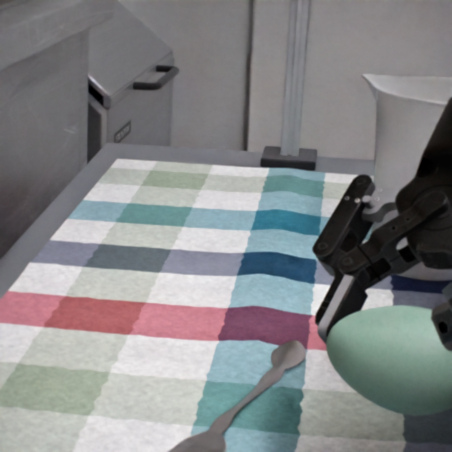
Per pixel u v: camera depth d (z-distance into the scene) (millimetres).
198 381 677
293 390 670
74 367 687
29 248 905
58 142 1314
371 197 583
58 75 1279
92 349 715
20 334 732
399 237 547
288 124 1181
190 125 2030
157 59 1783
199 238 940
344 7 1838
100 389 660
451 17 1816
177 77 1999
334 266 562
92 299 798
